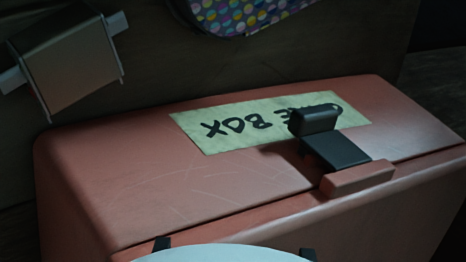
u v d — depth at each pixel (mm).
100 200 279
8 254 387
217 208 282
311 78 411
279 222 277
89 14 259
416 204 347
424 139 364
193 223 274
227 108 356
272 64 380
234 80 374
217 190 293
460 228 499
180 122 338
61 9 271
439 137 370
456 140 372
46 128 326
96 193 282
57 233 328
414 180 324
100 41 268
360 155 312
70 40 259
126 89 335
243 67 369
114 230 264
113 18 275
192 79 355
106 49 273
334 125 329
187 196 287
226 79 370
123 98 339
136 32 307
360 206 304
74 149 309
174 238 261
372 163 308
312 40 380
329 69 413
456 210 404
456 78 583
